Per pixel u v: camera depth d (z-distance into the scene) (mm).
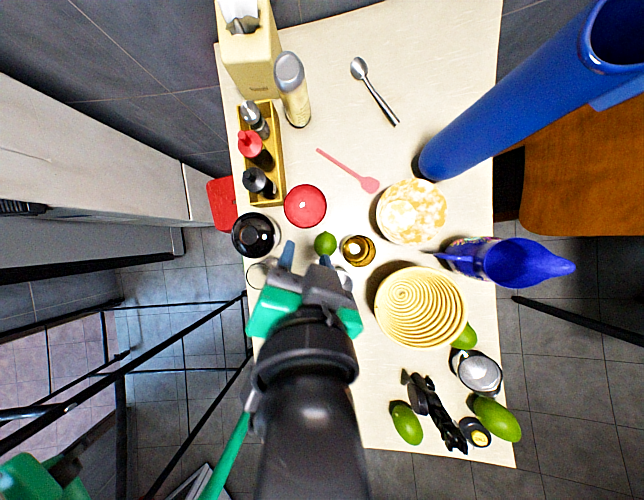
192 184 924
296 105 334
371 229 408
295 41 398
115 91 535
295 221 394
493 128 217
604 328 757
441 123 377
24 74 501
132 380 1392
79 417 1453
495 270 337
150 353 563
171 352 1344
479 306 395
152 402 1387
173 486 1408
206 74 489
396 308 402
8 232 638
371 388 434
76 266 756
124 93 541
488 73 364
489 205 378
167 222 911
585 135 392
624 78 154
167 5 365
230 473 1355
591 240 1010
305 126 407
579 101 172
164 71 480
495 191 1036
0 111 446
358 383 437
